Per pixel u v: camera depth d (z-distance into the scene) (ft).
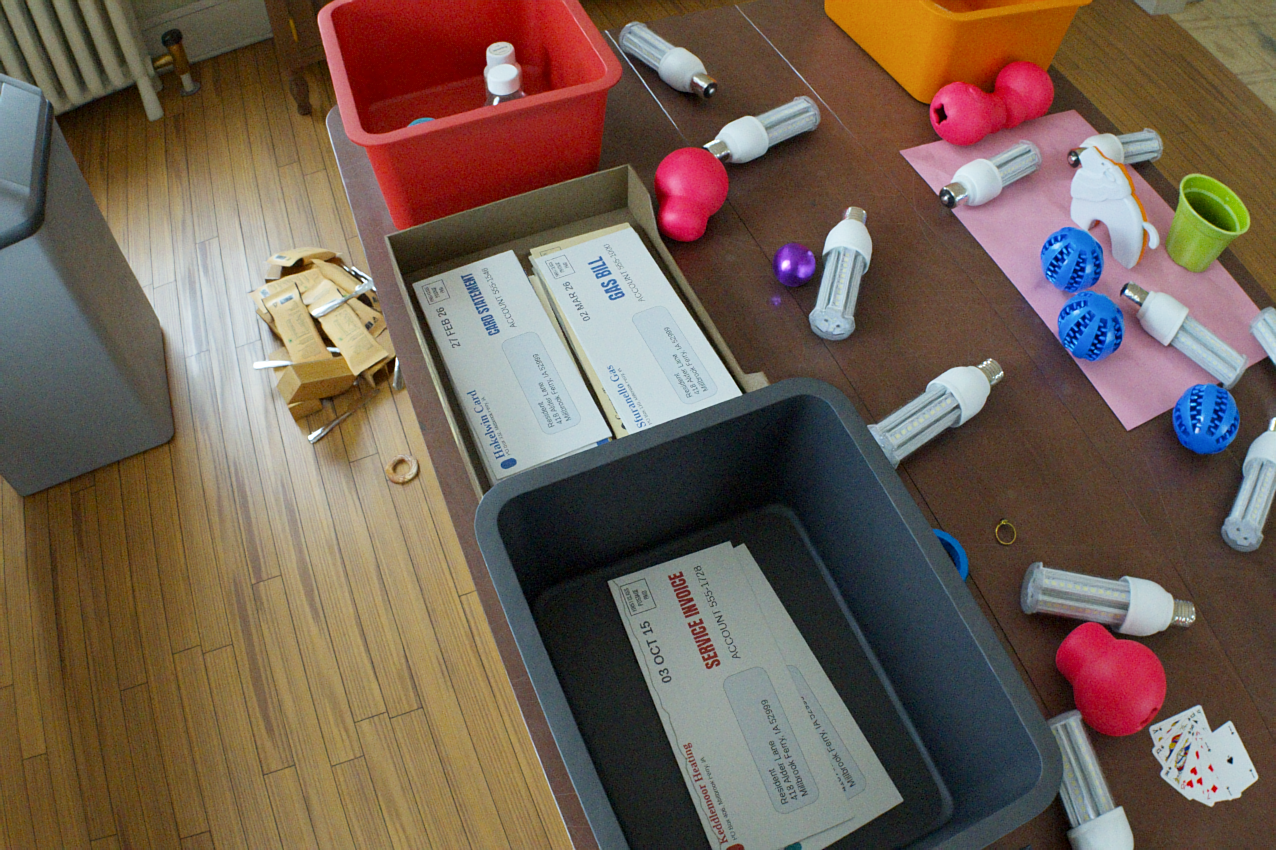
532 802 4.466
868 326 2.923
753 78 3.636
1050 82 3.371
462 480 2.614
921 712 2.151
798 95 3.578
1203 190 3.026
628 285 2.933
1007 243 3.134
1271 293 6.421
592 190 3.062
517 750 4.614
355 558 5.198
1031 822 2.073
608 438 2.638
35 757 4.452
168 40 7.117
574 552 2.327
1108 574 2.442
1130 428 2.707
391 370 5.903
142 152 7.234
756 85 3.610
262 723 4.652
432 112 3.489
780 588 2.419
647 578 2.422
